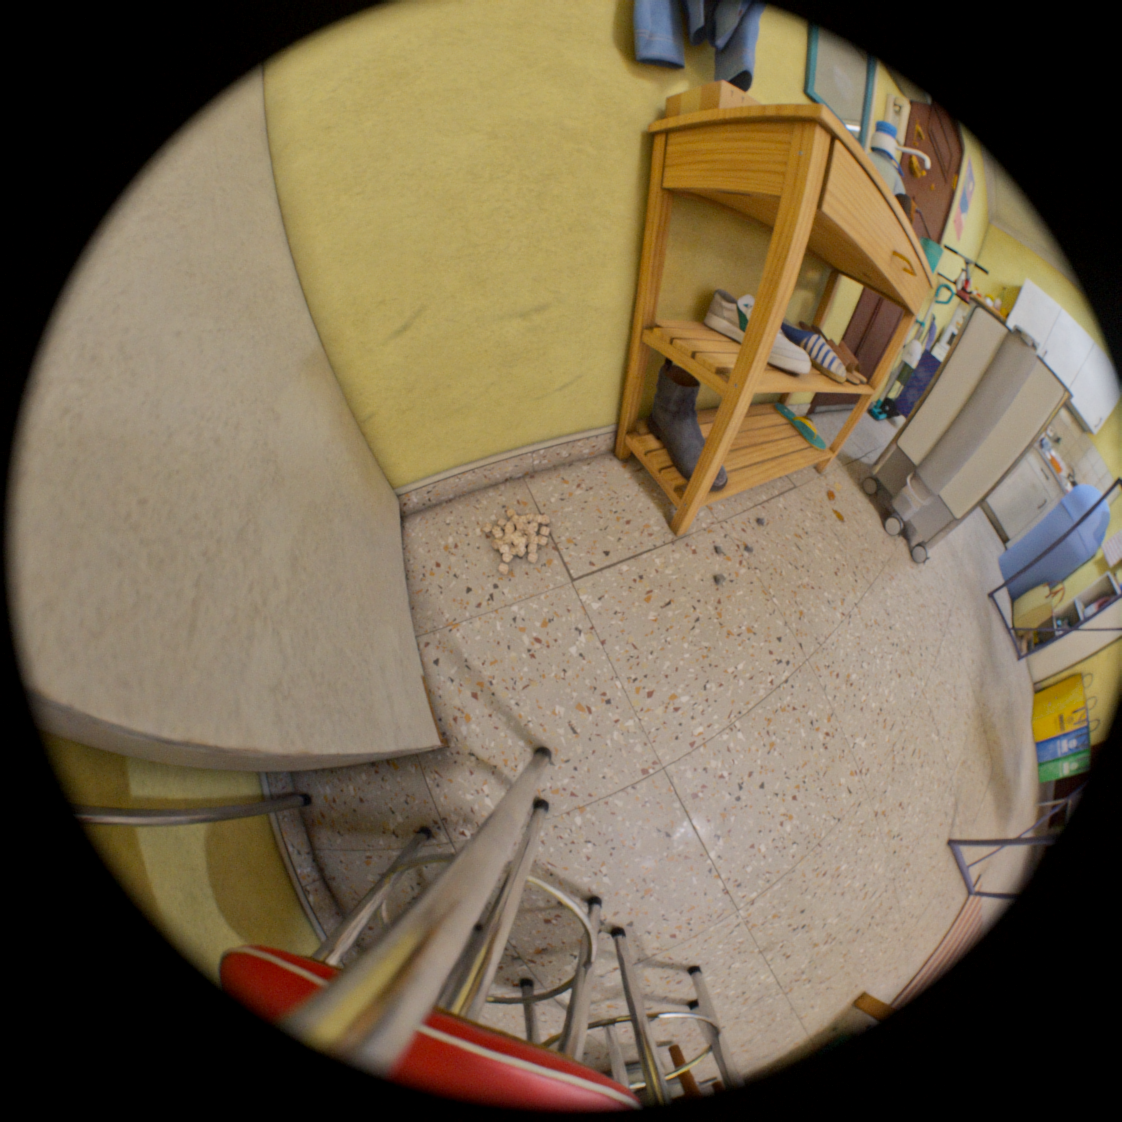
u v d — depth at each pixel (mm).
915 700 387
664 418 639
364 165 114
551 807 369
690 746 426
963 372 247
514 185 231
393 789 355
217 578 101
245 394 139
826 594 585
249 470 149
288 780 299
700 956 149
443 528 668
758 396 868
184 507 77
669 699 477
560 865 304
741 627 550
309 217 136
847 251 217
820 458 725
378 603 367
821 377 449
